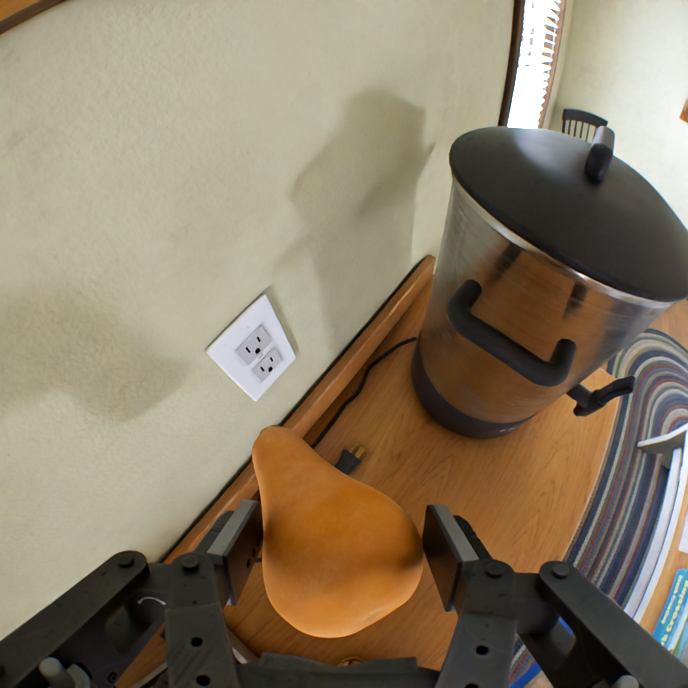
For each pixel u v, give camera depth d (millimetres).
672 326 1296
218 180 152
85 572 200
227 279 202
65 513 161
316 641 290
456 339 266
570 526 312
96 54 61
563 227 124
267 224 203
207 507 356
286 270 249
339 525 89
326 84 162
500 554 318
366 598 77
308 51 134
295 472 123
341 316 384
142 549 272
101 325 139
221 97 120
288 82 142
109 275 130
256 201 183
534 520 331
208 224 164
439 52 221
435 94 266
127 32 63
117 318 146
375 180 278
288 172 189
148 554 288
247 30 100
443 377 330
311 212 233
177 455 253
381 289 447
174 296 172
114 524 215
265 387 313
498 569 57
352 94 185
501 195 144
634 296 112
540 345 186
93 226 109
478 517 350
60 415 136
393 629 289
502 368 234
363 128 218
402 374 477
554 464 364
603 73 862
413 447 416
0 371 95
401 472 400
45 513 143
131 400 181
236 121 136
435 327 305
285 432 157
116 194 111
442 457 402
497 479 372
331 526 89
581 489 335
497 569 57
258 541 98
